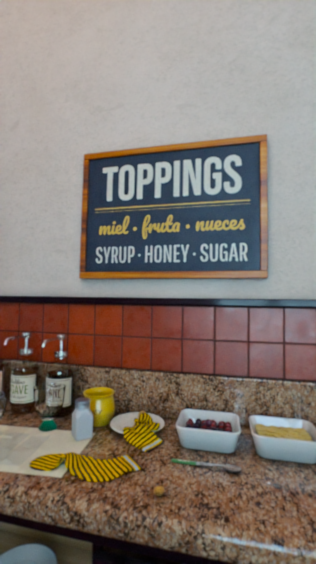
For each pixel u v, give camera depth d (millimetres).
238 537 446
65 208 1066
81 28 1100
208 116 968
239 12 967
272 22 940
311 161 887
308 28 914
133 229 985
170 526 468
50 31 1131
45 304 1047
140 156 997
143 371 939
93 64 1078
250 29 955
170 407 910
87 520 496
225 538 447
